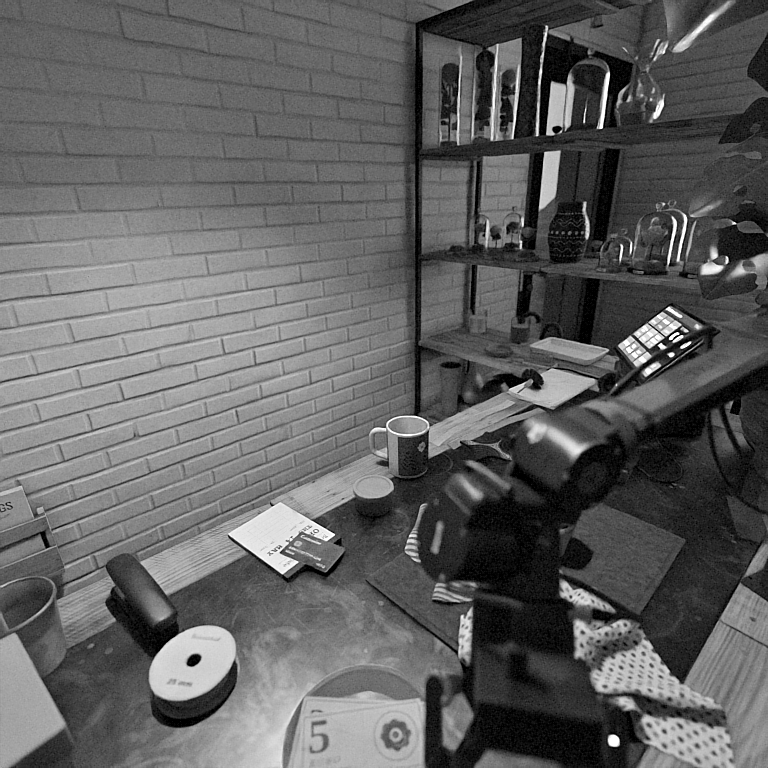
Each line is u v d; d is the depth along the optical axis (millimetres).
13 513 1194
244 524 761
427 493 841
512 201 2266
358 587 644
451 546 314
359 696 498
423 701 484
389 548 714
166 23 1163
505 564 321
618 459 327
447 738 464
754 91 2329
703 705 465
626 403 359
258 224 1461
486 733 253
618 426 332
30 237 1103
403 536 738
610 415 337
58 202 1119
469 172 2015
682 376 374
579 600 581
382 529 754
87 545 1383
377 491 785
